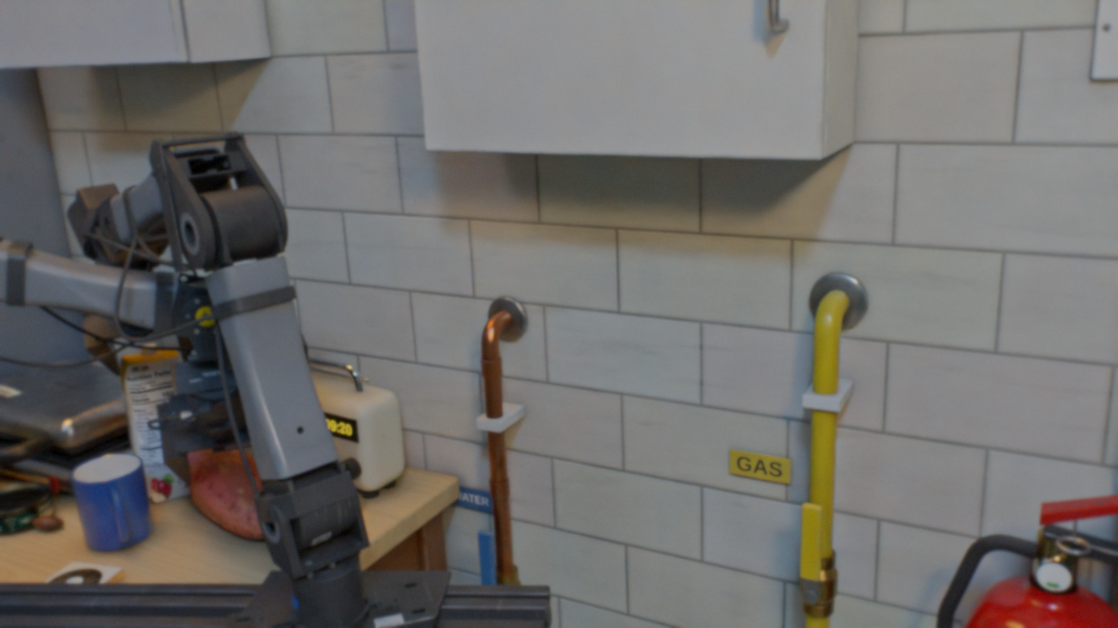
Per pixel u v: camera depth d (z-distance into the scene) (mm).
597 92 929
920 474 1014
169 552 1152
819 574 1002
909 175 940
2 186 1484
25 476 1322
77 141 1515
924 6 895
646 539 1201
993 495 983
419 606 919
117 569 1096
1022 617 863
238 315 856
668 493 1168
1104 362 902
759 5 836
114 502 1114
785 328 1042
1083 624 847
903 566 1050
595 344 1161
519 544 1302
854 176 965
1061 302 906
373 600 933
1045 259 903
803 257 1012
